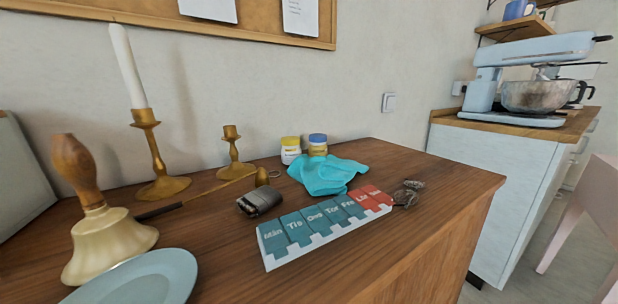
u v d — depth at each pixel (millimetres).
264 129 524
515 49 750
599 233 1312
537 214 809
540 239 1263
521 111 763
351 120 699
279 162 498
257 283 188
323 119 627
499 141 779
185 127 422
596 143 1680
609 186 680
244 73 459
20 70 287
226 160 490
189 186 377
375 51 673
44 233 256
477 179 400
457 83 1041
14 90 289
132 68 296
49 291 182
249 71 464
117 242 206
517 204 762
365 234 251
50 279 193
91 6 302
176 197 339
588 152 1724
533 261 1104
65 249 230
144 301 167
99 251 196
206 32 385
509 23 906
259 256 219
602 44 1578
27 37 283
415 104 904
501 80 1475
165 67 377
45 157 323
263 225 232
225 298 175
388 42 697
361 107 710
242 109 479
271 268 201
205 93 426
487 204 420
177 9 357
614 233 603
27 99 298
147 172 406
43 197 299
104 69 334
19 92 292
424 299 340
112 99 349
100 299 169
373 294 190
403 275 248
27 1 266
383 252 223
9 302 173
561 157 661
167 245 235
